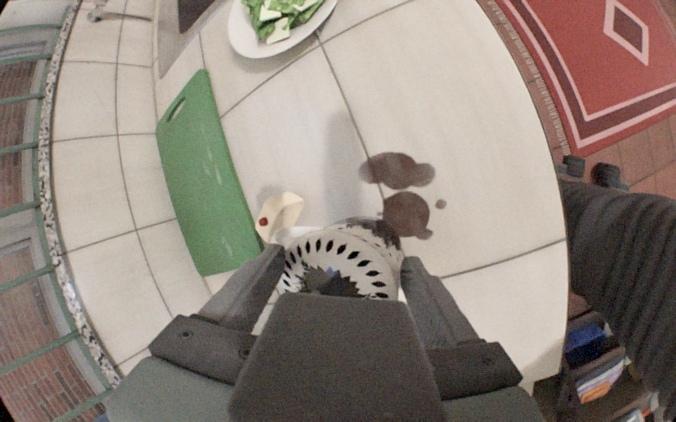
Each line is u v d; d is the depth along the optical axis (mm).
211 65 311
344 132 252
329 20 229
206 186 343
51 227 165
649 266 138
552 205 182
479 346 61
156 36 377
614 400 281
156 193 386
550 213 184
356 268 148
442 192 226
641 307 132
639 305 142
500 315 221
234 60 291
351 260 149
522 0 597
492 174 203
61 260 172
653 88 331
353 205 265
